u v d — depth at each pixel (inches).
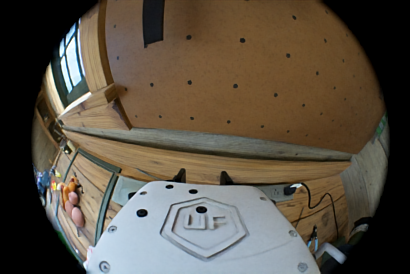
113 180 9.08
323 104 3.28
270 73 3.18
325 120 3.94
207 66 3.38
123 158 9.61
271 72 3.13
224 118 5.27
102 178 9.10
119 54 2.44
